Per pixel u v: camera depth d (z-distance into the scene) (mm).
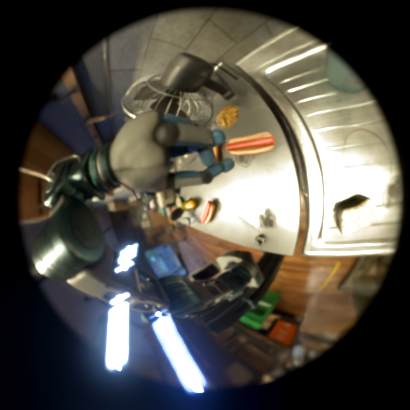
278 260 502
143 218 5430
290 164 146
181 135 67
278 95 90
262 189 216
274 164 176
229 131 244
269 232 217
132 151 56
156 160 63
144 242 5173
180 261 6668
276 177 180
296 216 153
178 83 67
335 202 72
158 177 77
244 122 196
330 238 76
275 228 202
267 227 218
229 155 272
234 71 92
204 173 134
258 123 169
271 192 197
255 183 226
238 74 108
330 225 82
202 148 126
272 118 135
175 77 53
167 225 6447
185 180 120
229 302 320
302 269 588
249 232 272
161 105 97
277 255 554
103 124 122
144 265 4820
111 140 245
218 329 125
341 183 53
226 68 82
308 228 133
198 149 128
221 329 125
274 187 188
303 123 87
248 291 353
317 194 111
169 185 111
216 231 411
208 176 138
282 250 185
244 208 273
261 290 318
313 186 116
